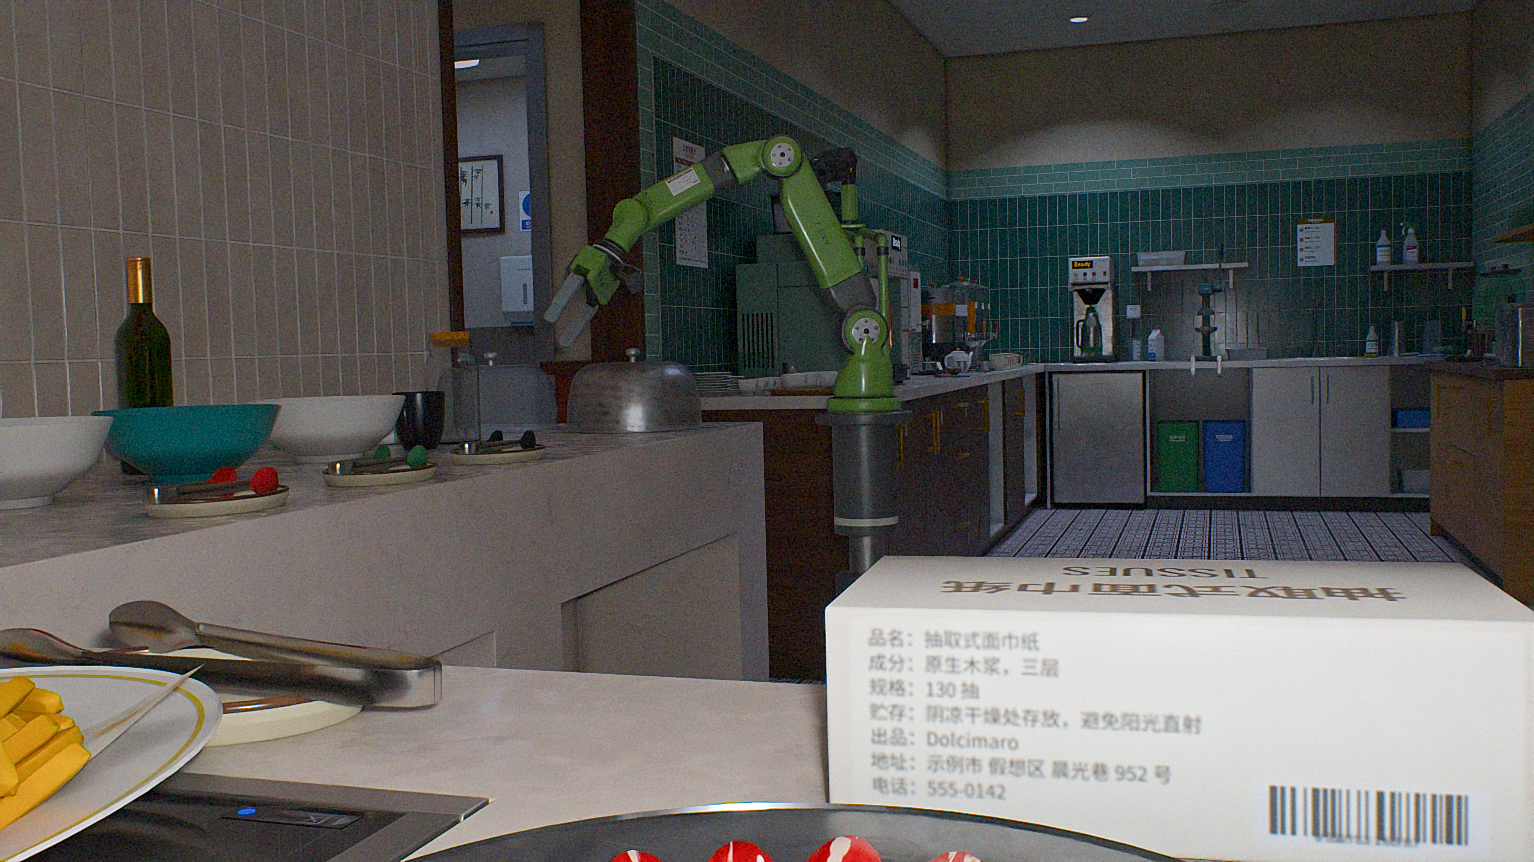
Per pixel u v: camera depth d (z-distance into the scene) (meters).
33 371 2.145
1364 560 6.488
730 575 2.831
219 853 0.455
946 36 8.718
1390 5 8.197
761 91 5.588
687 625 2.866
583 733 0.587
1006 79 9.261
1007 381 7.358
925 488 5.280
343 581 1.549
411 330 3.149
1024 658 0.434
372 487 1.715
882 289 2.657
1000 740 0.437
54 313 2.183
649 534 2.381
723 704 0.629
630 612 2.904
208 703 0.533
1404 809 0.408
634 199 2.375
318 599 1.505
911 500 5.038
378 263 3.027
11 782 0.427
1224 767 0.420
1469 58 8.414
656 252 4.528
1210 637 0.419
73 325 2.219
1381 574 0.481
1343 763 0.412
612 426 2.700
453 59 3.315
